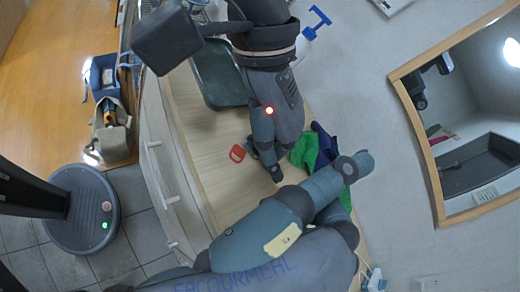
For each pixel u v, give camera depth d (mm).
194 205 225
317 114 466
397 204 342
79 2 789
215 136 247
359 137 394
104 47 951
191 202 232
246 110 306
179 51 59
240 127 283
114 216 586
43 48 543
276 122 170
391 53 287
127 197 814
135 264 684
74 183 503
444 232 244
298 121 183
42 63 545
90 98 813
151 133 353
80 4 799
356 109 385
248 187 249
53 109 606
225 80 297
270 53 125
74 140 684
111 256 617
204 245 251
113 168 812
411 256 311
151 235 817
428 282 254
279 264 51
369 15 290
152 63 56
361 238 397
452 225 228
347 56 365
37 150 484
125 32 741
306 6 393
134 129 902
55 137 593
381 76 320
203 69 275
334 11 346
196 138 227
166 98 247
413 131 294
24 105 433
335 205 85
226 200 220
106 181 618
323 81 430
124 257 663
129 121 810
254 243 56
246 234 59
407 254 320
